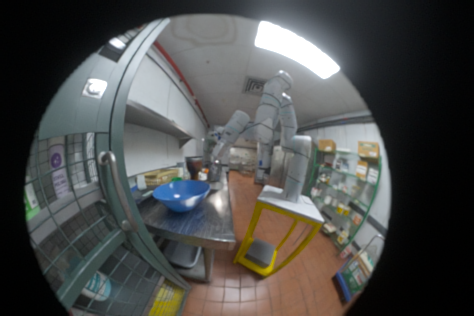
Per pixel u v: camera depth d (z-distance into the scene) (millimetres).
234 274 658
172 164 1072
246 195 2594
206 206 303
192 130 1559
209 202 330
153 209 274
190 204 229
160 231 202
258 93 849
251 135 330
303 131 1249
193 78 646
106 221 264
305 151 256
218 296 452
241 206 1983
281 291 328
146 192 345
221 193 415
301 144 259
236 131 367
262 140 296
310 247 628
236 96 1141
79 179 127
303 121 1019
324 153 734
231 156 7613
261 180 3622
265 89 163
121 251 295
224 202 330
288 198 400
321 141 628
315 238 713
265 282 494
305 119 886
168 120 474
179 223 218
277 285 410
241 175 5987
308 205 328
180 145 1141
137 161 537
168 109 696
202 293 484
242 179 4740
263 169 3404
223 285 557
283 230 1130
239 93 1014
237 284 548
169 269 255
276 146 2112
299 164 307
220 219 236
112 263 203
